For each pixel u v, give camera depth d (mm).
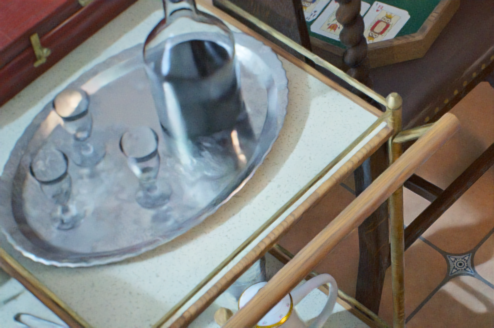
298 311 1867
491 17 1862
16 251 1310
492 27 1858
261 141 1389
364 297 2034
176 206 1342
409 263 2156
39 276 1290
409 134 1383
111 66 1453
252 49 1463
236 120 1414
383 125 1406
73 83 1433
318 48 1770
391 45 1767
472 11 1865
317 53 1781
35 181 1367
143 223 1329
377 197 1243
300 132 1402
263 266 1828
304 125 1409
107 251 1307
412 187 2115
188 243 1313
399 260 1632
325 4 1866
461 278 2135
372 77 1785
